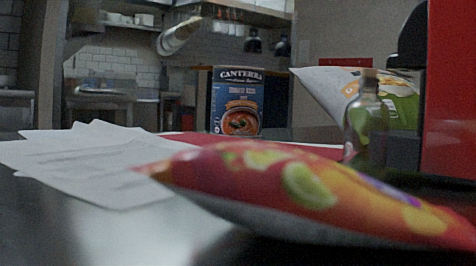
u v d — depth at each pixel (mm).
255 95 664
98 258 153
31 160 311
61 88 1696
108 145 439
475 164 312
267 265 170
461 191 318
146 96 4982
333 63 2544
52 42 1590
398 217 167
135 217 217
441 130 337
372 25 2364
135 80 5532
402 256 182
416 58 375
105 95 2144
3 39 1955
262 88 682
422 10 371
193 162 178
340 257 182
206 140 572
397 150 379
